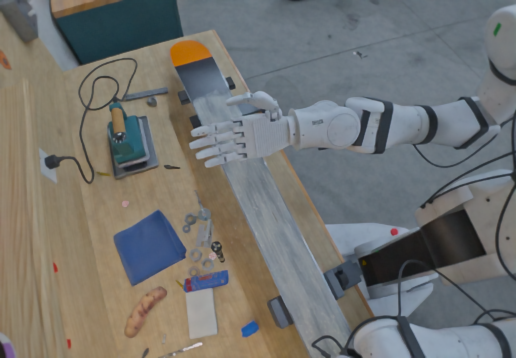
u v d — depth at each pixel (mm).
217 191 826
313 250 766
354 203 1817
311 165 1923
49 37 1027
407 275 796
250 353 647
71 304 527
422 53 2535
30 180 304
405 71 2405
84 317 554
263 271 734
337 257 761
